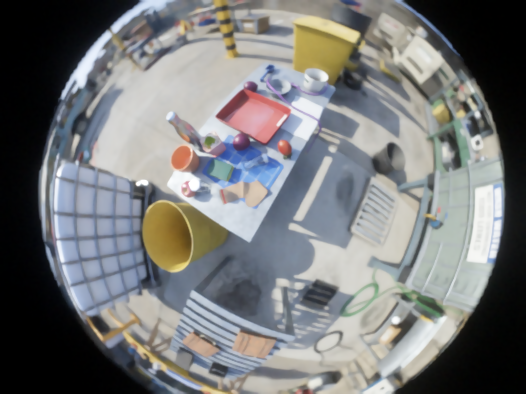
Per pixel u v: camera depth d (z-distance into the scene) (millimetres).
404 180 1230
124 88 1549
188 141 506
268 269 1139
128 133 1333
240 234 572
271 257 1152
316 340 1014
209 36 1641
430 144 1308
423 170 1249
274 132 568
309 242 1166
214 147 529
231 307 1086
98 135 1394
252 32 1548
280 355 980
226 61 1449
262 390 767
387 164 1028
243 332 488
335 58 775
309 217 1191
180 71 1460
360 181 1228
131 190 887
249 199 582
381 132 1299
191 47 1588
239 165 603
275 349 487
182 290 1098
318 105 641
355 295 1079
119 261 627
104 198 579
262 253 1157
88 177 404
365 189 1198
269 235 1175
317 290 1119
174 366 748
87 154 1251
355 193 1214
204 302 529
